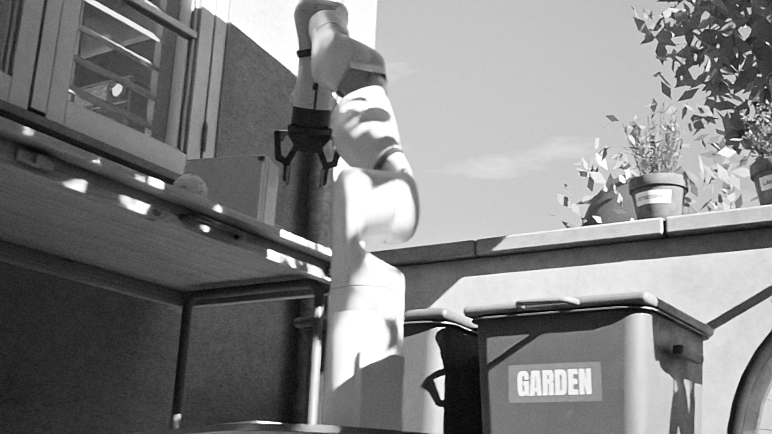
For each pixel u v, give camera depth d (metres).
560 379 1.943
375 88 1.458
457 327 2.176
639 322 1.888
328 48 1.549
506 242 2.569
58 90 2.163
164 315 2.337
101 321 2.174
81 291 2.137
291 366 2.721
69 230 1.796
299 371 2.666
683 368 2.038
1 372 1.946
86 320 2.139
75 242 1.881
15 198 1.614
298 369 2.670
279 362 2.679
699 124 7.639
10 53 2.082
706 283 2.281
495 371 2.031
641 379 1.865
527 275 2.539
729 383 2.195
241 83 2.680
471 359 2.233
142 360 2.262
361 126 1.354
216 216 1.662
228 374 2.502
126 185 1.515
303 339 2.687
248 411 2.549
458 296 2.635
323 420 1.156
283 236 1.775
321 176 1.920
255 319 2.615
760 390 1.831
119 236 1.821
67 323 2.096
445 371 2.127
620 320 1.898
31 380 2.003
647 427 1.852
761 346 1.848
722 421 2.182
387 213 1.204
